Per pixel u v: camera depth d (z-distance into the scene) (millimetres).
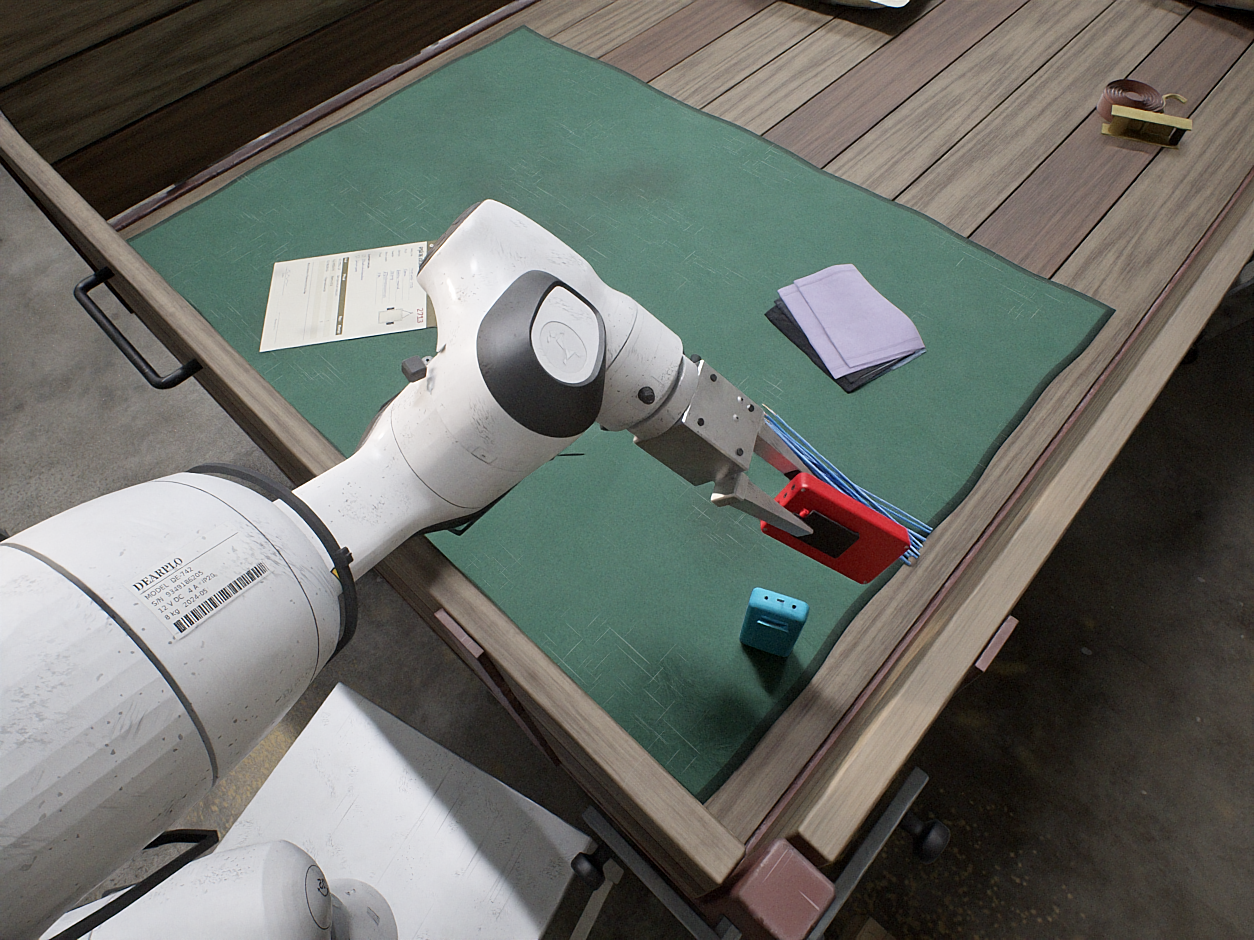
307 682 272
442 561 495
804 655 856
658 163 1366
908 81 1481
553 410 402
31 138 1164
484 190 1346
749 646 864
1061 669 1627
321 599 272
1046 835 1451
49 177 755
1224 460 1897
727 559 926
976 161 1334
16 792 183
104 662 204
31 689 191
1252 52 1498
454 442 422
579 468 1010
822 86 1483
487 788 843
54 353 2292
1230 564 1741
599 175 1355
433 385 421
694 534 948
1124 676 1612
